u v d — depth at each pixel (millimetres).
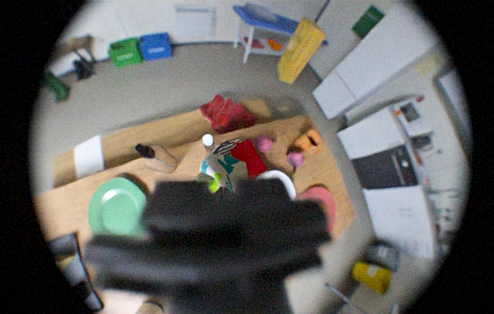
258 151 489
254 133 511
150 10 902
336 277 1074
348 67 1264
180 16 1089
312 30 1071
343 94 1476
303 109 1788
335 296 979
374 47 895
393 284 767
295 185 488
